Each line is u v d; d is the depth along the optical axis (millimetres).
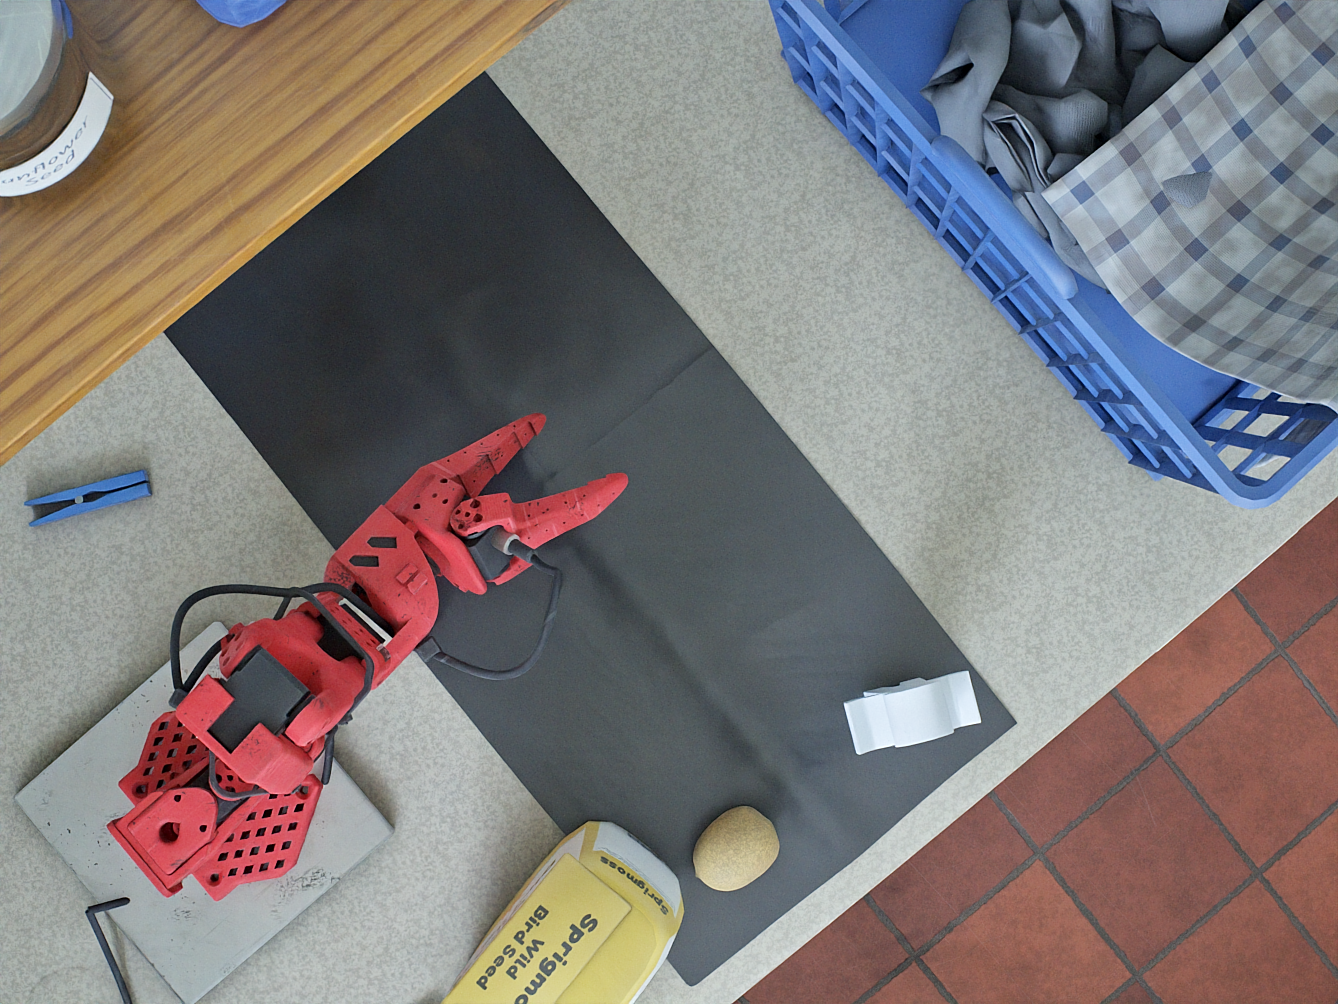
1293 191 1287
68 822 1334
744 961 1344
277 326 1355
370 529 1242
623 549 1348
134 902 1332
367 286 1354
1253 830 2255
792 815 1344
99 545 1352
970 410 1355
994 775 1348
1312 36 1302
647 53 1362
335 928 1345
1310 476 1354
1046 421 1355
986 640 1351
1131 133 1276
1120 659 1350
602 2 1363
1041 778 2256
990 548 1352
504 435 1287
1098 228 1286
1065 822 2255
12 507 1353
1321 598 2262
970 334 1356
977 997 2249
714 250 1358
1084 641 1351
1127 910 2252
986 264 1275
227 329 1355
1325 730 2258
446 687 1349
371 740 1348
